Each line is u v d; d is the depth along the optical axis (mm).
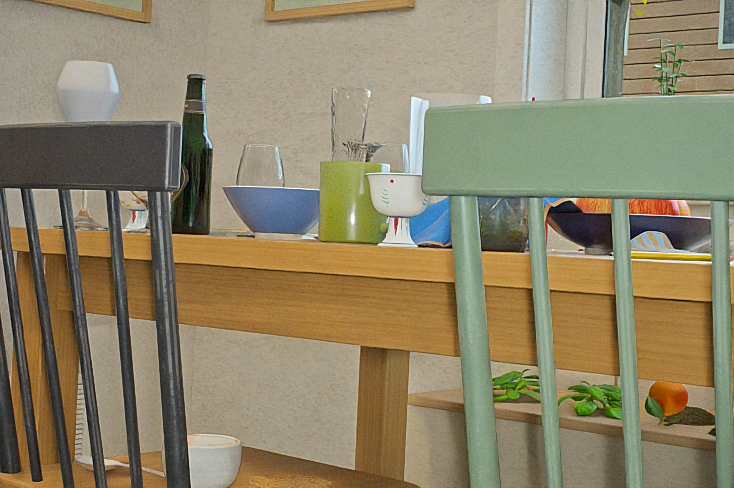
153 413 3469
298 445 3306
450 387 3000
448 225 1503
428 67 3065
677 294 1137
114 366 3365
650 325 1225
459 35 3008
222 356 3496
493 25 2947
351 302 1467
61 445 1482
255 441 3407
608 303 1254
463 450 2518
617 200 919
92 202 3292
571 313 1281
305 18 3319
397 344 1422
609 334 1253
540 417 2375
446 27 3033
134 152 1299
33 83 3147
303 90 3326
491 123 974
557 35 2959
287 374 3338
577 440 2354
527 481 2421
